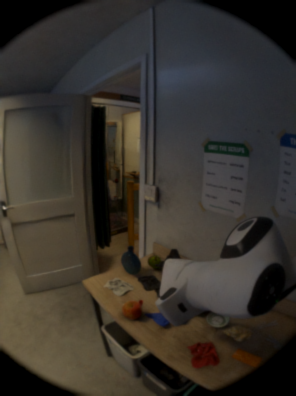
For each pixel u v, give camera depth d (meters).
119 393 0.687
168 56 0.789
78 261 1.951
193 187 0.859
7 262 2.117
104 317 1.507
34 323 1.246
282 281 0.168
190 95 0.764
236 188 0.691
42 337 1.109
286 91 0.425
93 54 1.366
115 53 1.116
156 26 0.772
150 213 1.118
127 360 0.787
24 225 1.541
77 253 1.926
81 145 1.696
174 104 0.846
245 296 0.168
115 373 0.887
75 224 1.852
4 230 1.410
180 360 0.419
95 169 2.221
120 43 1.051
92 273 2.122
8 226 1.431
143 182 1.100
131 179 3.782
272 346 0.362
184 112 0.813
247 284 0.173
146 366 0.755
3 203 1.365
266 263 0.176
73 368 0.867
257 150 0.593
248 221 0.281
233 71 0.567
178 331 0.555
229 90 0.613
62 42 1.123
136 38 0.921
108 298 0.738
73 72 1.757
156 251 1.103
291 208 0.514
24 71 1.513
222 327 0.540
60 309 1.523
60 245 1.797
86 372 0.855
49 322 1.316
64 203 1.729
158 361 0.822
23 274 1.580
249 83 0.535
